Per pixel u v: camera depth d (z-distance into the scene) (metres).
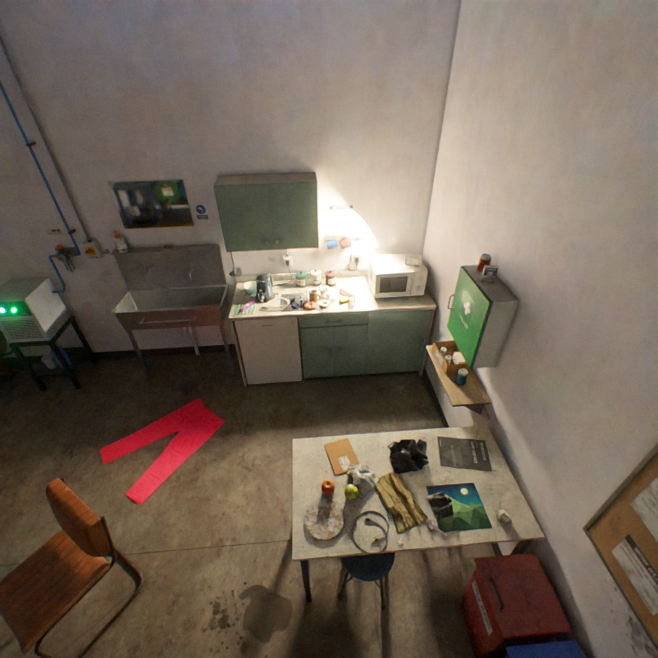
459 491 2.049
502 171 2.096
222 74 2.628
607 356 1.431
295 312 3.207
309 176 2.967
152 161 2.938
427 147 3.027
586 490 1.587
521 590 1.789
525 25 1.811
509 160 2.019
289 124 2.851
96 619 2.213
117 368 3.986
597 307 1.466
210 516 2.693
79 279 3.512
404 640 2.109
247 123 2.826
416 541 1.846
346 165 3.066
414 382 3.740
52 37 2.439
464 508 1.973
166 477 2.942
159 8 2.392
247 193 2.853
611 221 1.374
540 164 1.761
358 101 2.792
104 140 2.824
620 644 1.452
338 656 2.058
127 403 3.582
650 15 1.178
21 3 2.329
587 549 1.602
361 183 3.164
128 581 2.370
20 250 3.298
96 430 3.330
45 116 2.702
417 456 2.193
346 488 2.005
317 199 2.921
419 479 2.112
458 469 2.158
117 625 2.188
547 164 1.711
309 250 3.507
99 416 3.459
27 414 3.494
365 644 2.098
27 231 3.200
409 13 2.501
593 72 1.416
